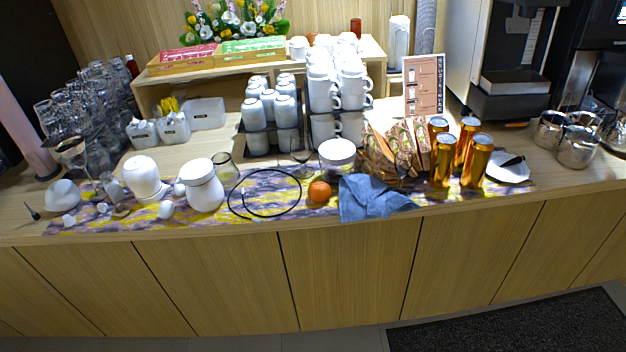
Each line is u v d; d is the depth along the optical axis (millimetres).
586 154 861
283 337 1397
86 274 1013
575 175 885
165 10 1429
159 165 1085
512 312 1369
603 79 1116
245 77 1656
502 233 1004
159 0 1398
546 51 978
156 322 1229
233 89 1555
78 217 893
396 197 860
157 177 913
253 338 1399
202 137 1212
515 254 1090
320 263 1022
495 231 993
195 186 813
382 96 1351
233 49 1338
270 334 1412
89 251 938
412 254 1028
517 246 1060
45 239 853
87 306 1145
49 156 1067
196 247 943
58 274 1010
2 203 973
